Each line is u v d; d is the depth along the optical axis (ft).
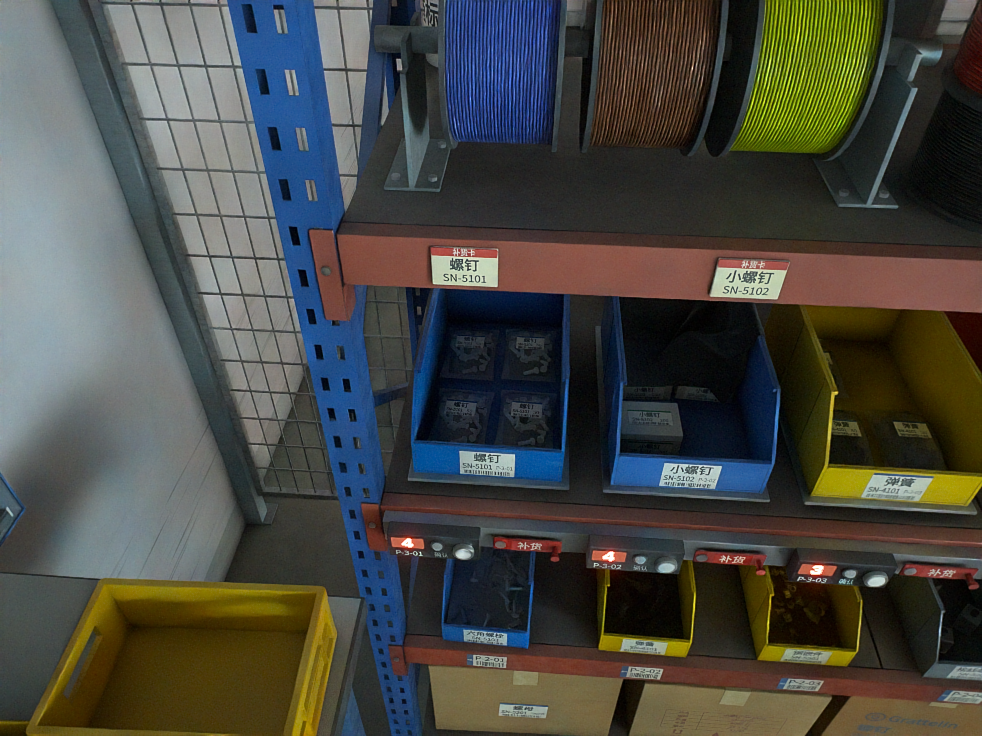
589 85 2.171
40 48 3.925
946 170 2.366
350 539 3.503
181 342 5.630
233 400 6.116
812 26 2.034
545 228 2.365
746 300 2.390
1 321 3.742
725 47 2.295
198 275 5.906
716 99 2.449
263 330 5.564
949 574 3.154
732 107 2.236
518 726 5.221
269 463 7.772
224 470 6.617
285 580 6.746
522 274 2.390
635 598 4.363
